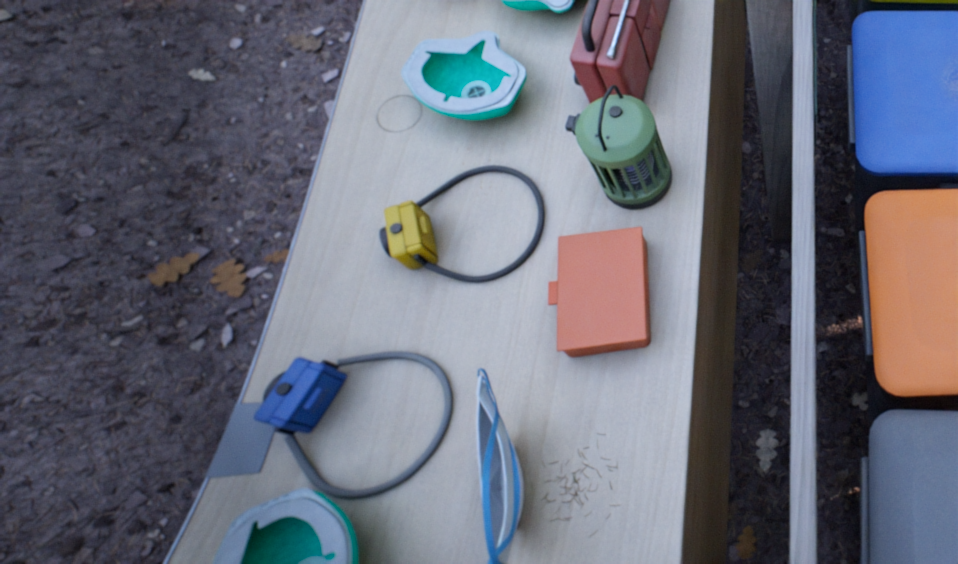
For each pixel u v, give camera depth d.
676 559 0.852
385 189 1.018
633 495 0.877
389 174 1.027
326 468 0.879
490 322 0.951
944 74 1.249
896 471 0.999
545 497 0.873
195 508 0.864
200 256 1.693
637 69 1.034
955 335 1.072
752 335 1.662
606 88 1.017
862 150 1.200
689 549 0.942
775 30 1.067
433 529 0.856
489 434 0.857
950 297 1.094
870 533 0.982
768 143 1.347
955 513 0.978
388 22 1.125
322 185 1.017
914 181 1.253
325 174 1.024
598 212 1.016
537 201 1.011
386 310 0.953
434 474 0.879
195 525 0.857
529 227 1.004
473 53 1.069
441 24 1.127
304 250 0.981
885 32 1.281
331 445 0.888
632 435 0.903
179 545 0.851
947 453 1.007
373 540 0.851
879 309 1.092
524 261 0.985
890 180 1.248
